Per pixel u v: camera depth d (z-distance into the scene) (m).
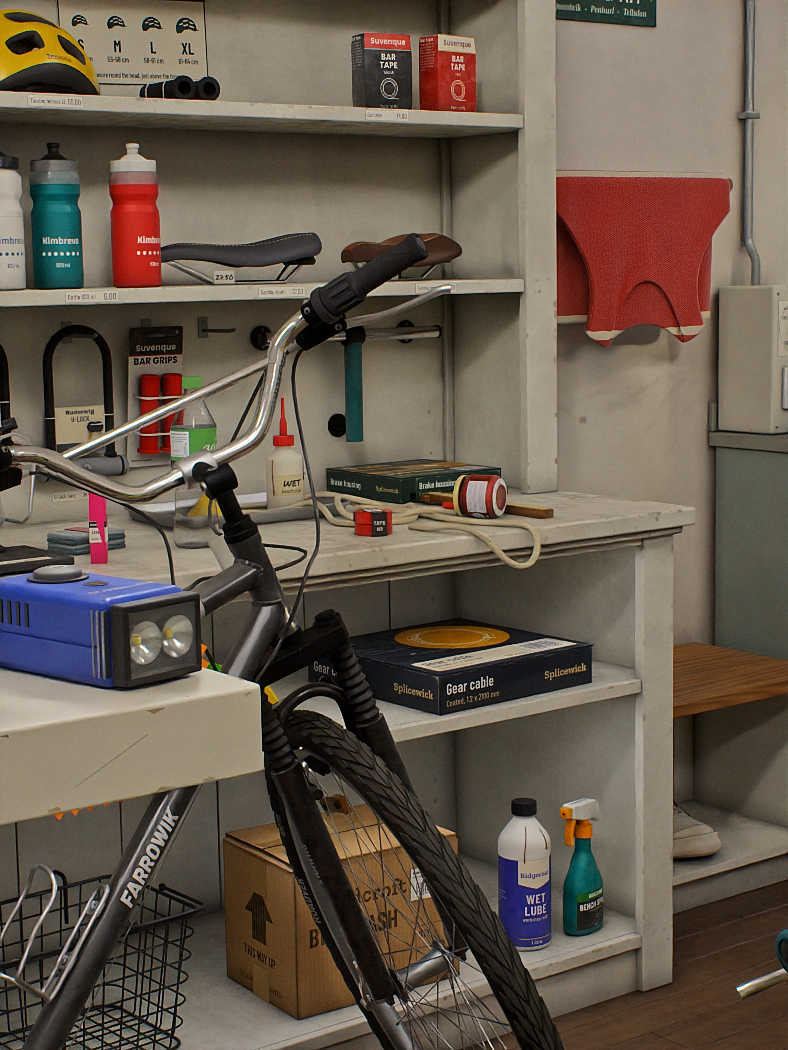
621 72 3.705
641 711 3.116
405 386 3.447
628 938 3.152
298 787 2.248
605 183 3.535
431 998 2.908
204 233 3.161
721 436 3.921
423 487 3.212
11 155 2.939
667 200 3.637
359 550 2.691
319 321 2.266
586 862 3.163
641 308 3.631
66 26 2.972
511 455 3.390
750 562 3.902
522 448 3.290
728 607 3.964
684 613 3.965
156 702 0.514
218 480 2.160
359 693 2.273
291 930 2.821
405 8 3.363
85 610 0.529
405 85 3.109
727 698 3.505
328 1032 2.788
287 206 3.255
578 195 3.500
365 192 3.350
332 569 2.664
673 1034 3.007
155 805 2.104
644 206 3.601
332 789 3.440
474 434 3.468
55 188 2.760
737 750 3.881
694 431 3.929
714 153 3.882
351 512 3.095
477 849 3.581
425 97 3.140
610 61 3.685
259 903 2.897
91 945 2.041
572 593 3.295
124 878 2.069
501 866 3.100
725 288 3.891
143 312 3.106
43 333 3.002
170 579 2.506
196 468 2.207
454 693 2.896
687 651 3.885
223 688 0.529
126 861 2.079
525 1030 2.037
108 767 0.505
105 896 2.054
